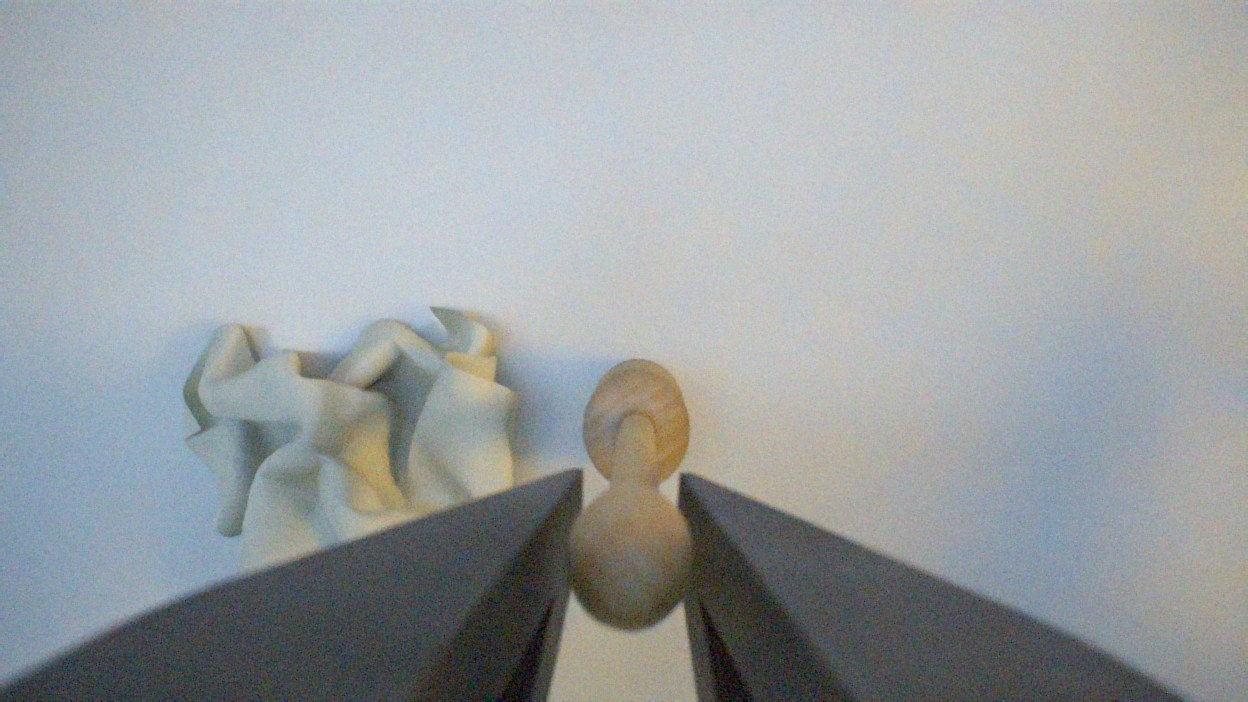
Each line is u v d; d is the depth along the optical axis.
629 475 0.105
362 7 0.184
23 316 0.187
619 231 0.187
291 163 0.186
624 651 0.191
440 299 0.187
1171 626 0.191
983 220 0.187
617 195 0.186
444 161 0.186
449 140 0.186
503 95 0.185
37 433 0.188
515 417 0.180
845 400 0.188
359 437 0.171
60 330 0.187
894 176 0.186
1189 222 0.187
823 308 0.187
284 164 0.186
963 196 0.186
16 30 0.184
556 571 0.095
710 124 0.185
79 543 0.190
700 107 0.185
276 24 0.184
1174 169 0.186
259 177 0.186
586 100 0.185
